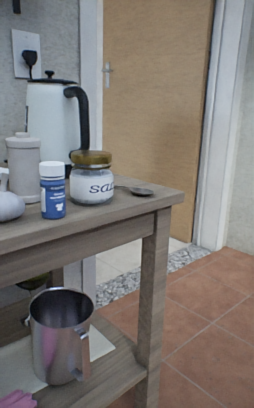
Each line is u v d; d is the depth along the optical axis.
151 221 0.706
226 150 1.816
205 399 1.006
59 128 0.771
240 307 1.456
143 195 0.668
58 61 1.029
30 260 0.522
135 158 2.286
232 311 1.426
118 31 2.202
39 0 0.949
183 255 1.923
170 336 1.262
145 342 0.807
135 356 0.860
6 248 0.459
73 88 0.734
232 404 0.994
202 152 1.920
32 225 0.502
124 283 1.610
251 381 1.076
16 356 0.844
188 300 1.492
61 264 0.566
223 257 1.916
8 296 1.098
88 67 1.092
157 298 0.770
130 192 0.698
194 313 1.403
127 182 0.782
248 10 1.633
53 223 0.513
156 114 2.076
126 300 1.475
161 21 1.930
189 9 1.782
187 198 2.004
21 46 0.934
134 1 2.057
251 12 1.654
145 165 2.224
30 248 0.517
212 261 1.863
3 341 0.898
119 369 0.818
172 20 1.873
